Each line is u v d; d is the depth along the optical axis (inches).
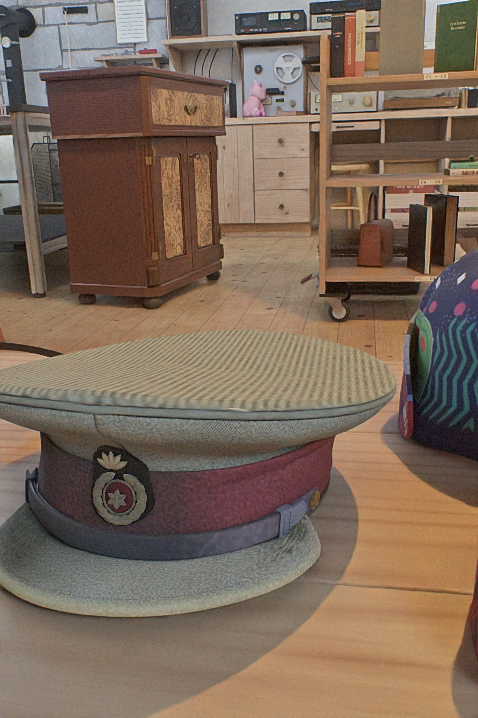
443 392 18.65
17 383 12.99
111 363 17.32
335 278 92.55
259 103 175.16
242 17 171.21
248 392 12.84
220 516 13.33
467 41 83.51
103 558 13.42
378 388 14.33
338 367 16.57
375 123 169.23
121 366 16.74
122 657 11.57
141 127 97.32
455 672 11.03
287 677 11.03
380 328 91.75
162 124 100.88
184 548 13.13
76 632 12.20
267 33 173.76
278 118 171.94
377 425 20.59
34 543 14.15
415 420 19.61
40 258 116.36
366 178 92.36
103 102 98.34
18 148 110.30
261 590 12.33
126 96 96.83
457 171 89.66
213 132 117.01
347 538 14.80
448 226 95.21
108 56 187.93
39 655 11.68
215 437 11.69
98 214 104.97
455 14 83.55
